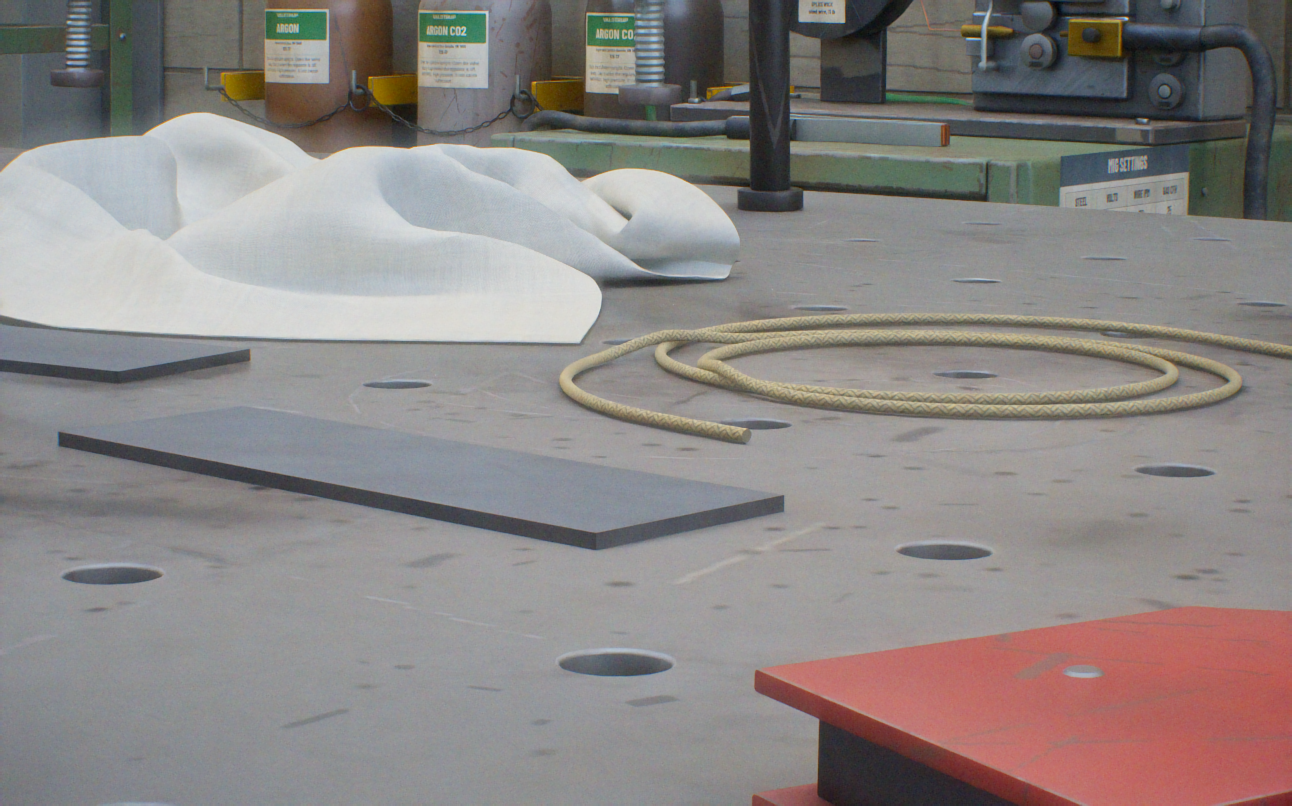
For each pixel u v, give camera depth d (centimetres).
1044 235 109.8
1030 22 291.4
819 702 31.9
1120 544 49.7
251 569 47.0
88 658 40.7
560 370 71.0
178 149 94.7
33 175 86.3
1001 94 298.6
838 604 44.9
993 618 43.9
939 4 354.5
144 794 34.0
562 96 371.1
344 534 50.1
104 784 34.4
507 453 56.9
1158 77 286.6
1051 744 29.9
